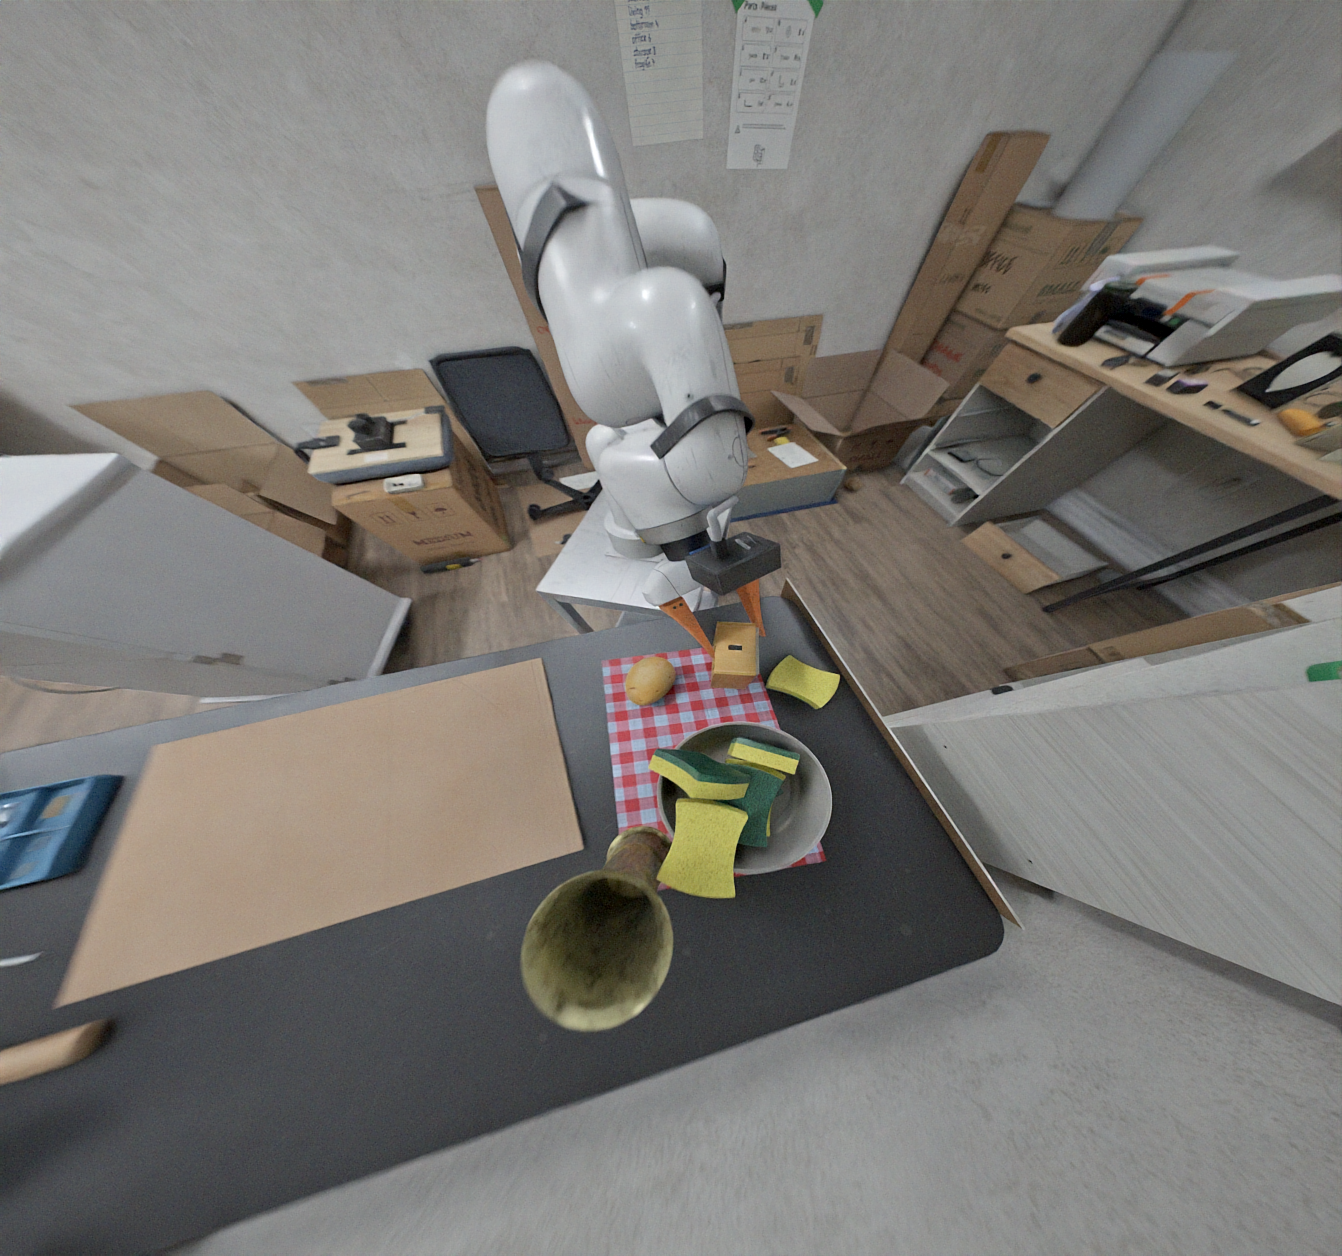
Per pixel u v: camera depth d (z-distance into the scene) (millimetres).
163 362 1183
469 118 894
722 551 268
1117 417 1155
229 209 936
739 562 261
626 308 202
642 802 424
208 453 1436
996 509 1595
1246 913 256
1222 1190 189
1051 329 1130
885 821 413
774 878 385
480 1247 244
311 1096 306
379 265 1092
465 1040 323
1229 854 253
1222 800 246
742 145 1038
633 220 215
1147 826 296
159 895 377
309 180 923
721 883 294
